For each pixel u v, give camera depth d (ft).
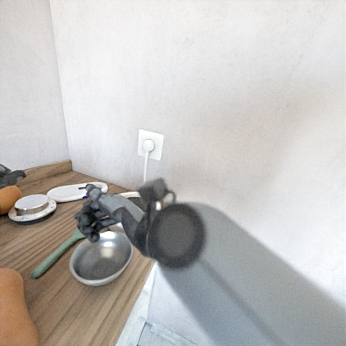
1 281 0.557
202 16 0.997
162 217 0.335
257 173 1.243
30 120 1.358
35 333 0.534
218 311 0.233
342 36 0.846
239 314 0.219
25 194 1.298
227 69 1.057
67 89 1.507
